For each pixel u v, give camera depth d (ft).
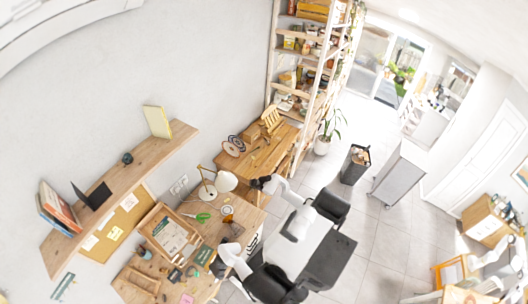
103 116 1.875
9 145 0.643
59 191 1.469
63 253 1.224
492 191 4.653
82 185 1.841
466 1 1.134
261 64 5.036
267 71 5.549
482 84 4.119
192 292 2.974
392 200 6.932
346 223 6.865
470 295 2.261
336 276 1.637
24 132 0.827
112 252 2.626
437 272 4.659
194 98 3.423
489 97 3.651
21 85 0.624
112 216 2.499
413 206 7.465
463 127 5.540
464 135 5.365
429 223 6.758
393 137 11.251
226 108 4.575
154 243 3.030
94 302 2.169
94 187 1.989
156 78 2.430
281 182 3.422
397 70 21.080
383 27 10.032
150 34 1.924
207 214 4.275
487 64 3.582
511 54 1.251
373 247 6.128
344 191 7.946
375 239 6.362
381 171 7.704
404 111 12.892
